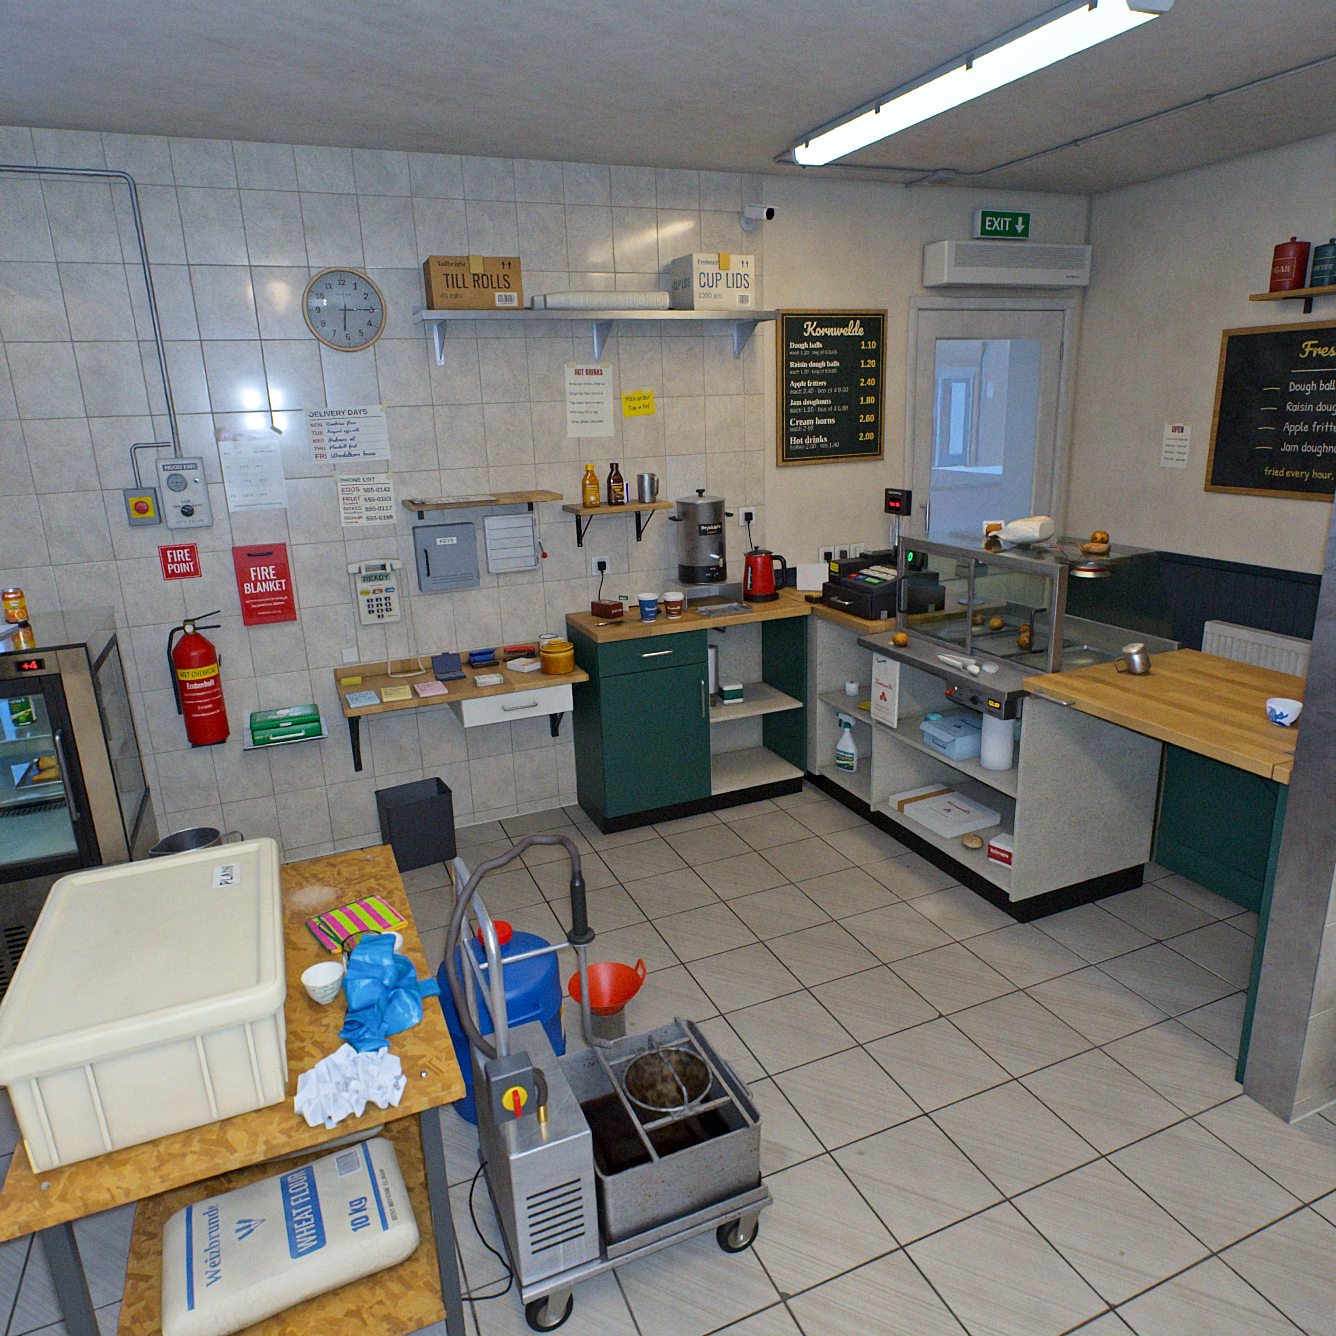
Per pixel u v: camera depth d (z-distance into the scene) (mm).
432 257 3412
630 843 3994
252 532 3586
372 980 1714
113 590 3447
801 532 4551
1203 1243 2051
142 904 1768
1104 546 3120
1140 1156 2285
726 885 3622
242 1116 1526
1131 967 3025
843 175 4127
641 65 2680
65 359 3225
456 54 2546
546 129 3273
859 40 2549
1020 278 4504
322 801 3936
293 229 3403
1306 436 3930
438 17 2300
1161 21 2491
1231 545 4319
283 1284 1707
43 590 3360
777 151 3680
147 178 3197
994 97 3093
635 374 4037
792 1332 1887
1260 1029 2402
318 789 3918
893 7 2338
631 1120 1995
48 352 3202
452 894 3628
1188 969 3004
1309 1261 1998
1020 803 3143
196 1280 1696
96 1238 2161
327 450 3619
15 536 3288
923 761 4027
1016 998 2892
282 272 3422
